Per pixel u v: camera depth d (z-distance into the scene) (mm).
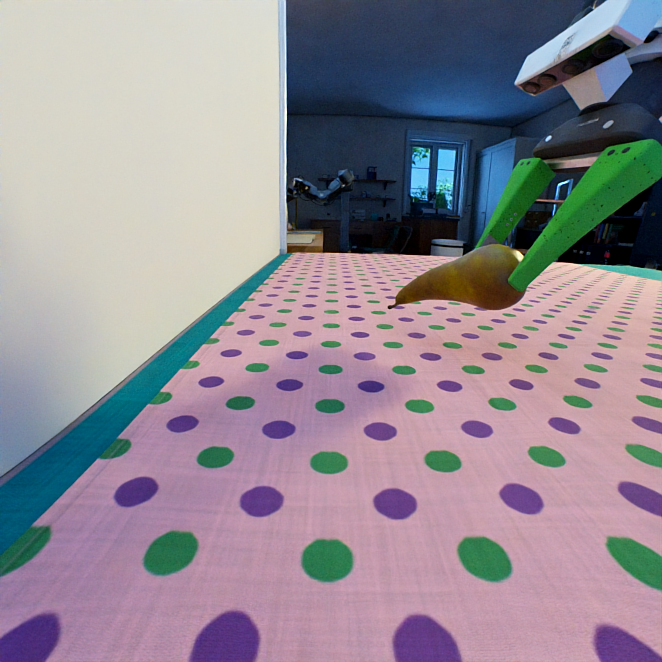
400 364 280
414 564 111
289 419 202
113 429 183
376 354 300
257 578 106
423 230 3736
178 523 125
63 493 137
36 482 143
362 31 2508
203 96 368
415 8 2207
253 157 634
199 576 105
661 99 209
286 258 920
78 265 191
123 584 102
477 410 211
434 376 259
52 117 167
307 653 87
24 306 155
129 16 229
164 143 288
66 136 176
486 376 257
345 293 524
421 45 2692
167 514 129
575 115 3620
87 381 200
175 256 328
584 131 227
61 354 178
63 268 179
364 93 3922
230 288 526
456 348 314
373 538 122
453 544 119
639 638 94
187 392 227
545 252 228
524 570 109
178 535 120
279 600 99
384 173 5176
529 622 95
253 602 98
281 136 916
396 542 120
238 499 139
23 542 116
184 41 312
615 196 199
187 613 95
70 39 179
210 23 375
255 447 175
